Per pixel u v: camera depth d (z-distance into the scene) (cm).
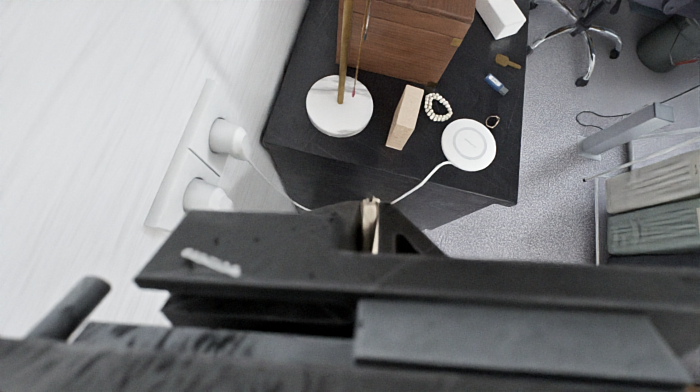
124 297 23.5
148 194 23.4
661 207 116.5
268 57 42.1
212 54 27.7
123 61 18.1
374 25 40.1
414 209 63.5
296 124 45.0
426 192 51.5
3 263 14.1
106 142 18.3
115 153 19.2
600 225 149.7
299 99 46.2
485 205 52.1
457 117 48.6
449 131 46.7
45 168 15.0
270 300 5.0
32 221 15.0
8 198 13.7
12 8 12.1
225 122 29.8
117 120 18.7
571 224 148.0
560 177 154.5
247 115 39.6
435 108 48.6
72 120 15.8
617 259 128.8
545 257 141.7
